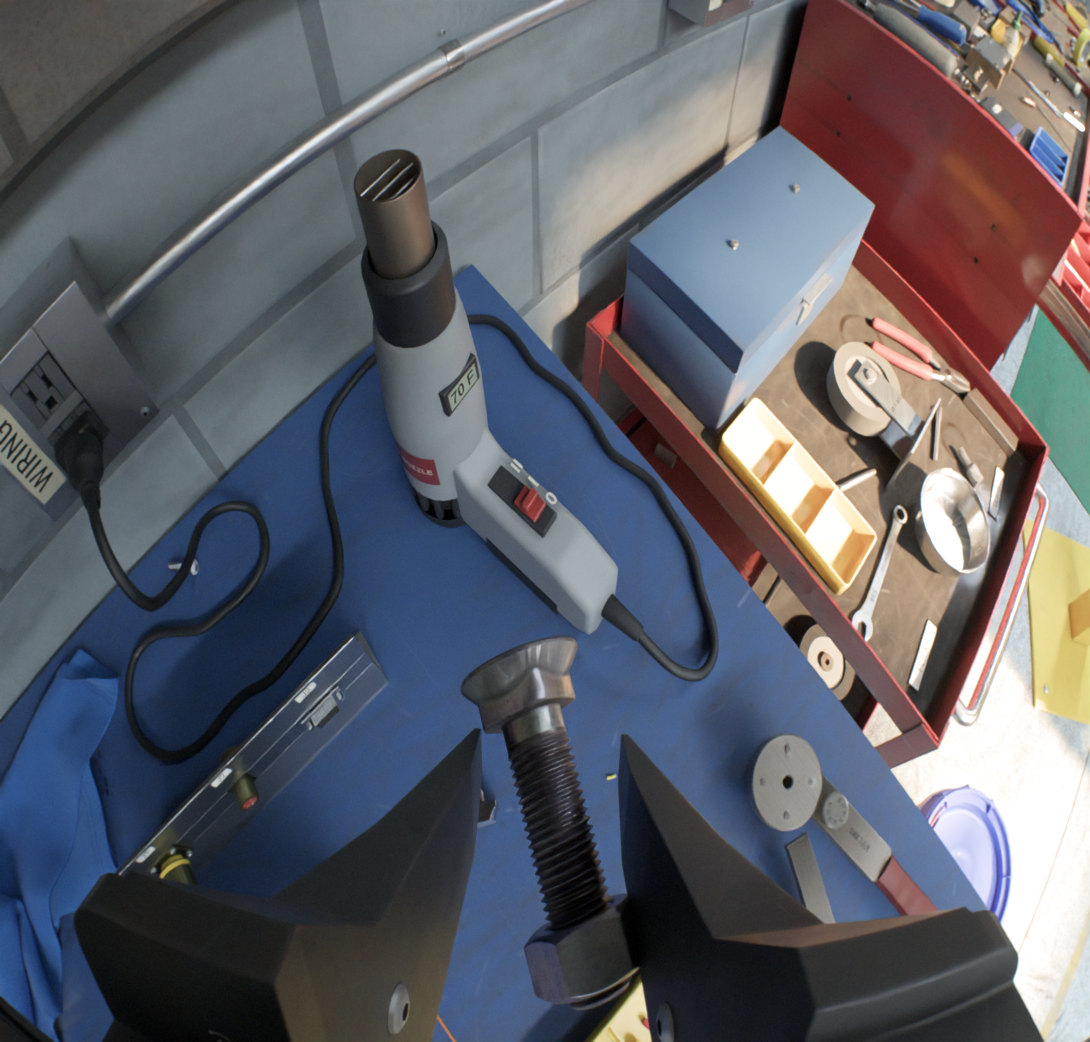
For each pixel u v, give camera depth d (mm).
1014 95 580
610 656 398
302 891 67
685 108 660
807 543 574
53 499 298
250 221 367
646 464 456
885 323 704
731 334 550
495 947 326
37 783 350
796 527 579
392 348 300
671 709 381
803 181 651
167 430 406
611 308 685
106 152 261
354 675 348
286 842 352
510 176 533
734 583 414
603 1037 299
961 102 525
